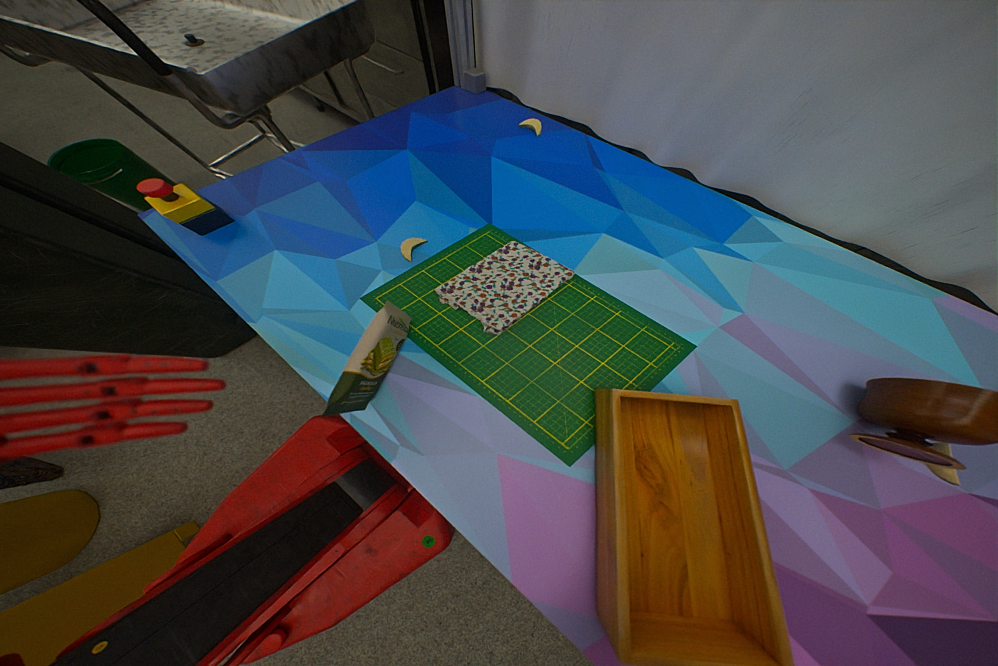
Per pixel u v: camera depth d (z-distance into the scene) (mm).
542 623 751
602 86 463
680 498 271
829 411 316
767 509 277
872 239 400
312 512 430
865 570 257
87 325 659
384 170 481
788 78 326
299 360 340
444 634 742
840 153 350
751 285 386
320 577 505
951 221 340
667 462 284
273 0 708
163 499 867
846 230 404
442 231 425
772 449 300
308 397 997
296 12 714
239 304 372
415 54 825
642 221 434
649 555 253
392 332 300
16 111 1706
